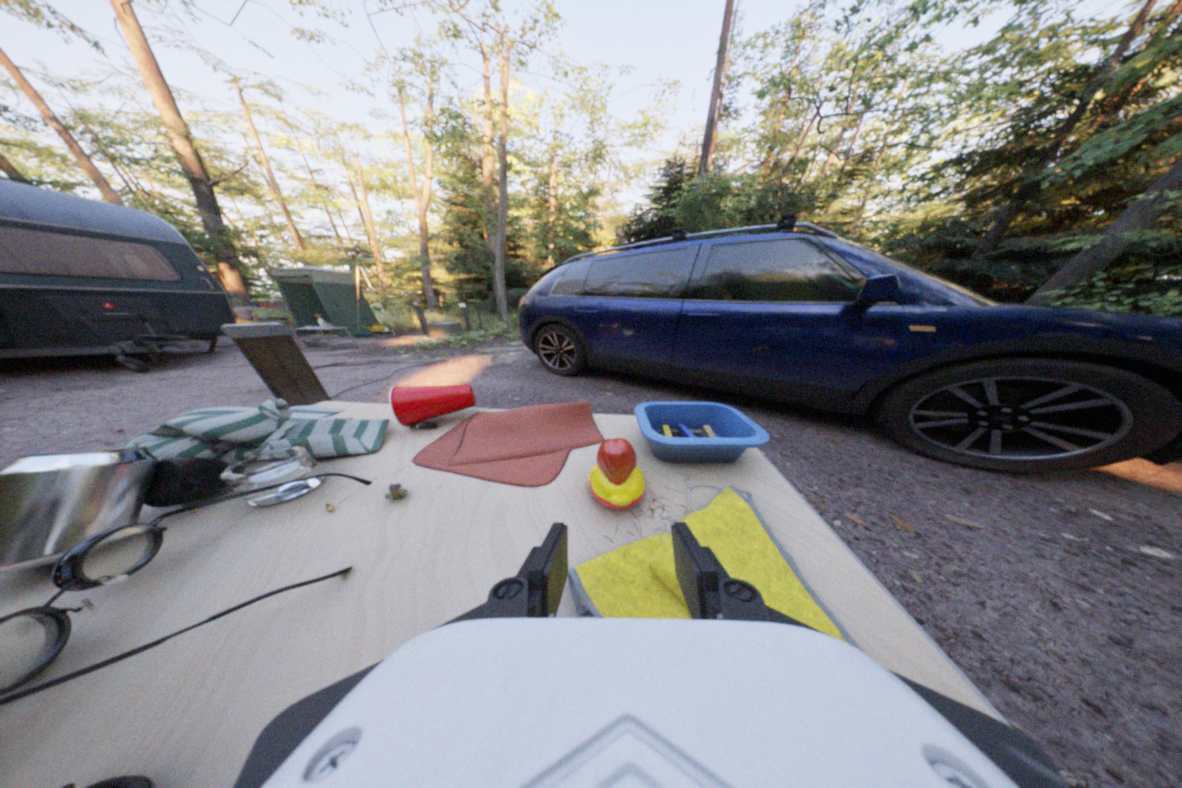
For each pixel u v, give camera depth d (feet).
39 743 0.403
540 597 0.268
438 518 0.831
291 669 0.486
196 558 0.694
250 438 1.038
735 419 1.237
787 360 4.660
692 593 0.289
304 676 0.477
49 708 0.437
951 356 3.508
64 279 8.048
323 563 0.684
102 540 0.591
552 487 0.976
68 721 0.424
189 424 0.947
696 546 0.318
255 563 0.683
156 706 0.440
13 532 0.597
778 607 0.582
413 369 9.474
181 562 0.683
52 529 0.627
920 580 2.296
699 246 5.384
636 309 6.114
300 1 17.674
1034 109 13.661
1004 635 1.925
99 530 0.677
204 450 0.984
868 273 3.975
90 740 0.406
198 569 0.666
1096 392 3.019
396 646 0.520
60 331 7.870
